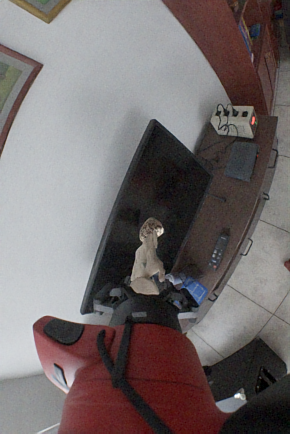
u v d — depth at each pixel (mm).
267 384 342
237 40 424
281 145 886
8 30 157
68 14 224
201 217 732
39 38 225
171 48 510
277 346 589
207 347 941
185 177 544
